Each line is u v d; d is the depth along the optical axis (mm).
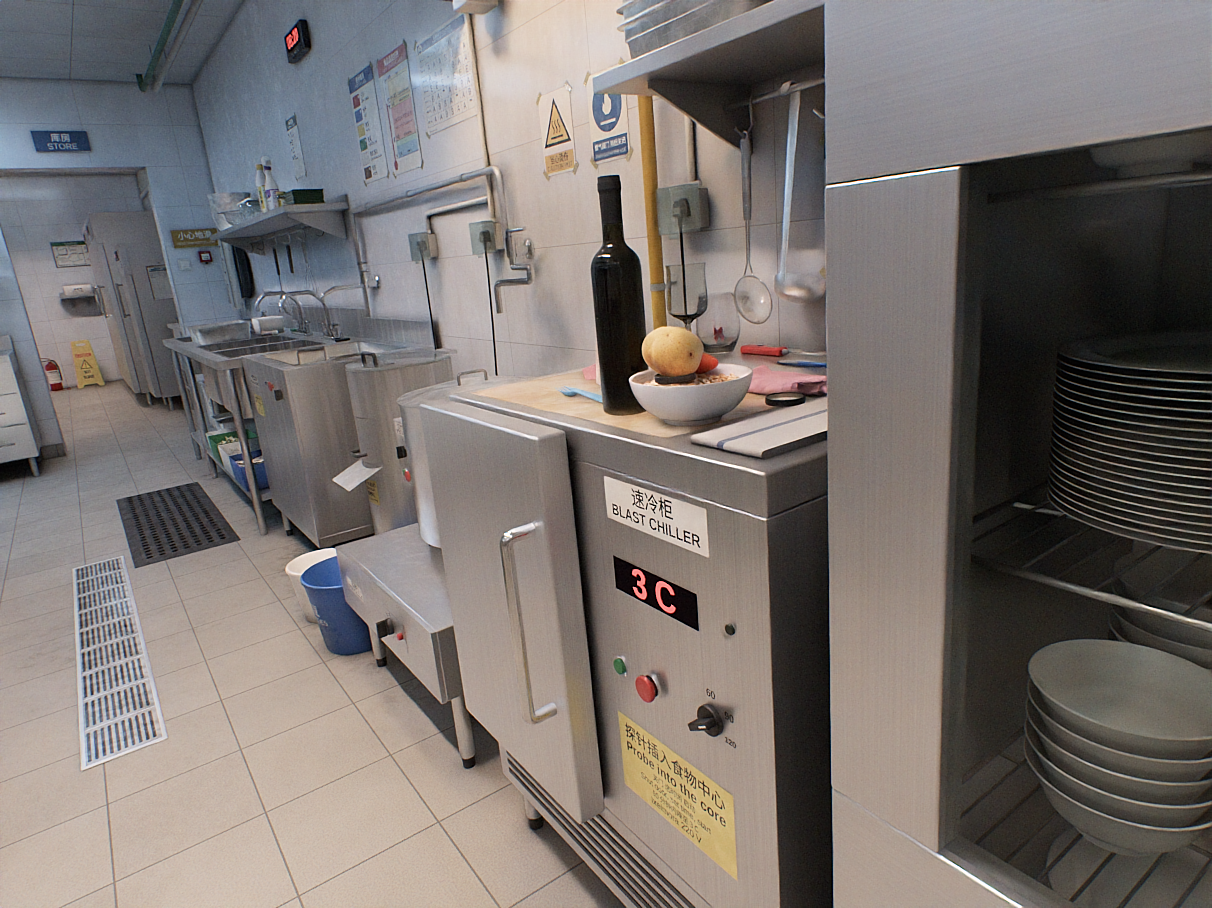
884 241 597
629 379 1008
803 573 828
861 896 788
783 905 913
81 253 10036
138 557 3452
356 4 2988
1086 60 461
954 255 554
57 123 5500
